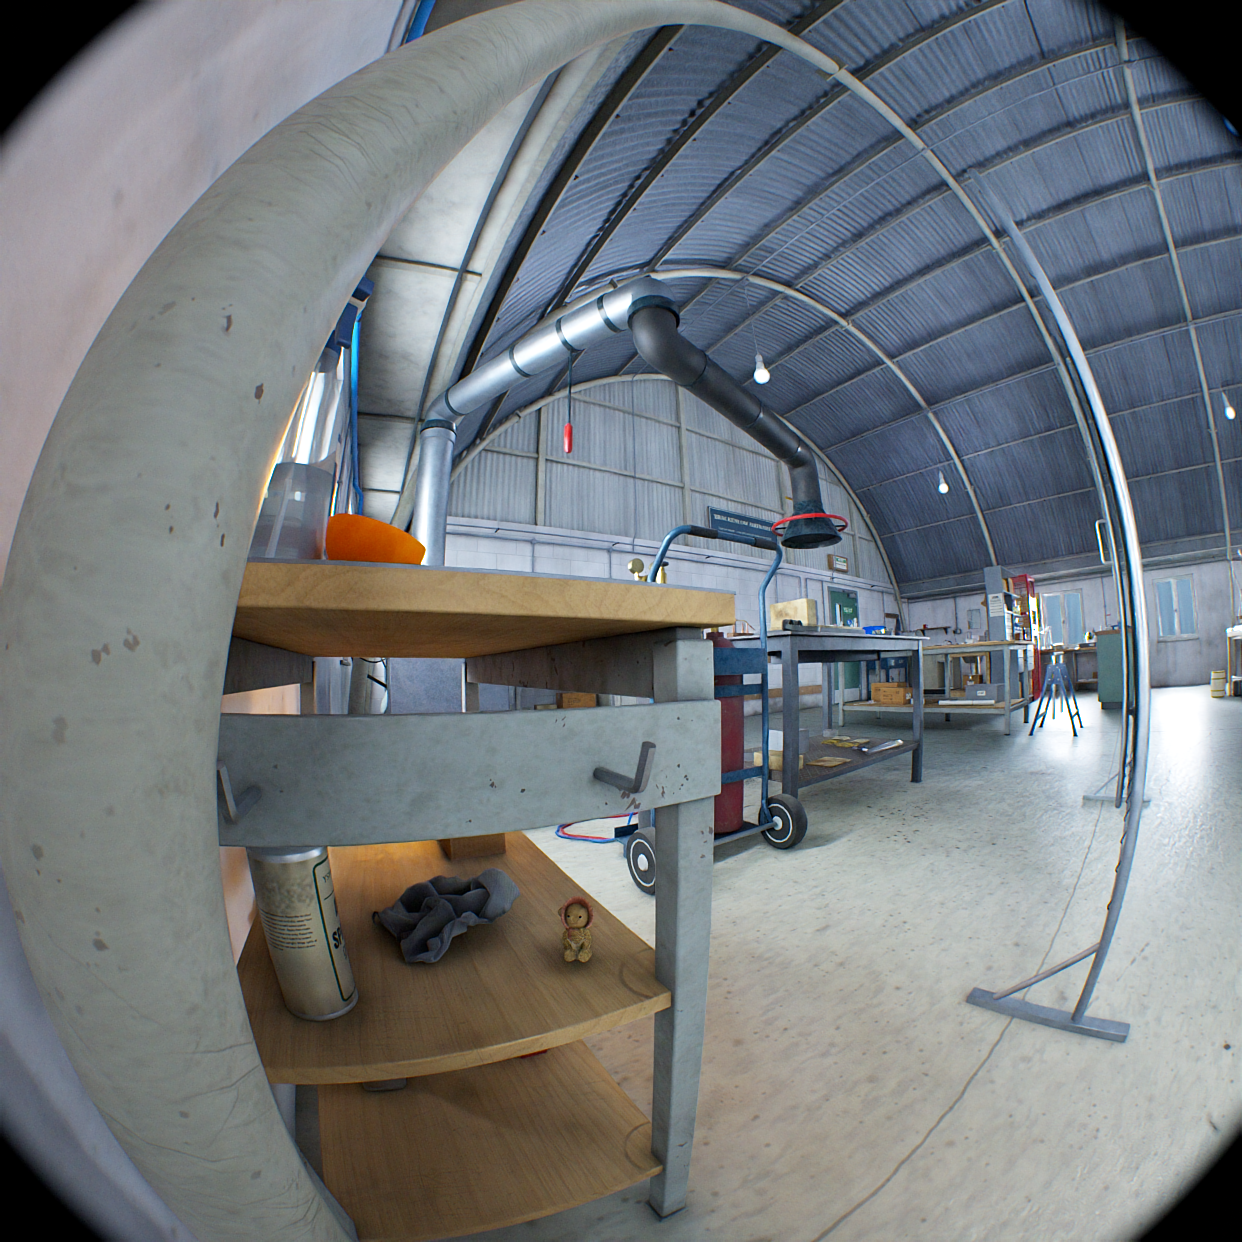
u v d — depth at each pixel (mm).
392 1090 383
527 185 991
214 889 96
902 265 3861
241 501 106
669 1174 297
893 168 2361
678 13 307
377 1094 368
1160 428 3387
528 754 262
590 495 5844
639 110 1095
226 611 108
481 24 109
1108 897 717
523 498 5393
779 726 5429
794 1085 525
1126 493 451
